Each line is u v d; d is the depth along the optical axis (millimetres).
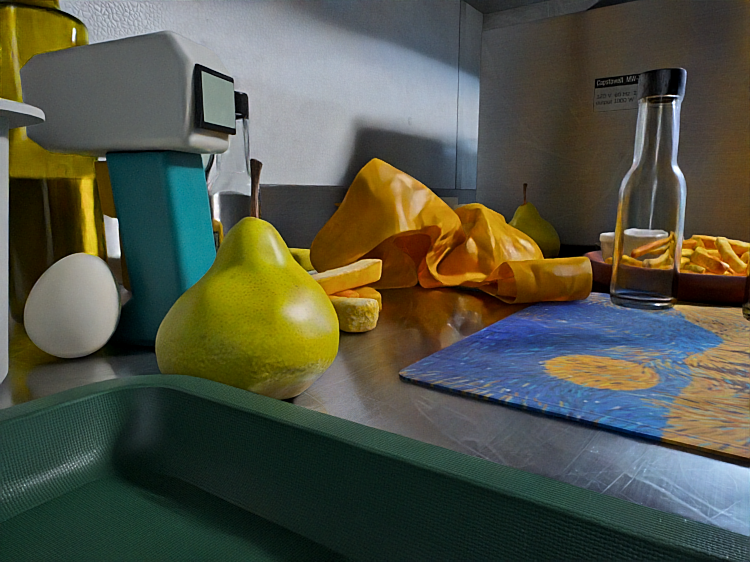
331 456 132
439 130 1055
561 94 711
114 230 490
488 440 181
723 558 88
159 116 260
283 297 199
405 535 118
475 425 193
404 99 941
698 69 619
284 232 671
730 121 608
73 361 268
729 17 595
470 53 1132
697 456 170
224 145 290
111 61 262
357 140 842
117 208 280
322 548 121
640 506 102
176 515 134
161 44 253
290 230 679
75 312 254
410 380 239
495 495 109
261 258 207
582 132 703
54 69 272
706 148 625
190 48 260
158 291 281
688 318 357
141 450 162
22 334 321
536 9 1092
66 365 262
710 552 89
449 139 1093
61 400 155
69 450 152
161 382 170
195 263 286
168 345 194
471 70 1144
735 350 283
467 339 304
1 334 222
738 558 87
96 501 140
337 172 809
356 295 363
